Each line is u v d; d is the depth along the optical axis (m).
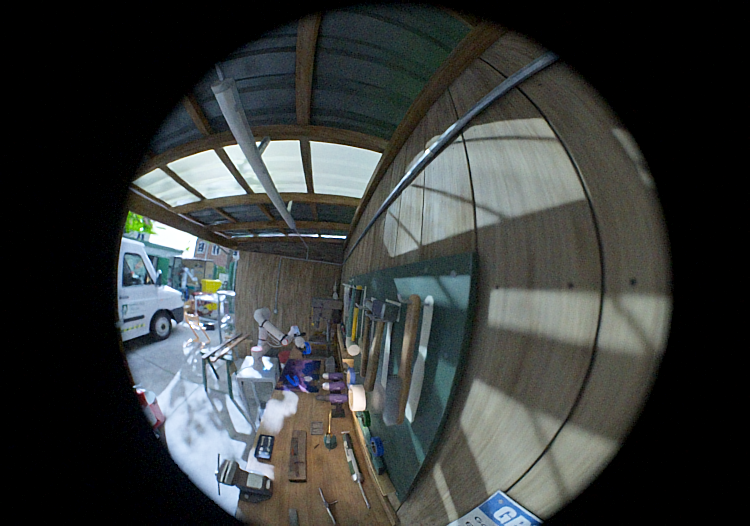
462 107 0.178
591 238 0.053
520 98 0.065
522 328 0.115
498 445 0.087
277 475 0.209
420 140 0.365
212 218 1.065
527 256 0.118
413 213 0.370
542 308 0.099
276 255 2.313
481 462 0.090
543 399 0.071
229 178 0.641
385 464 0.273
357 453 0.509
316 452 0.445
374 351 0.346
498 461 0.073
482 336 0.161
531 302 0.111
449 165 0.239
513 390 0.104
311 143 0.646
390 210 0.549
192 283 3.195
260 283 2.181
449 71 0.146
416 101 0.319
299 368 1.279
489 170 0.156
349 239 2.157
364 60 0.180
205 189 0.569
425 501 0.111
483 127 0.147
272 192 0.684
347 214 1.906
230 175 0.629
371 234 0.793
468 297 0.169
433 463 0.155
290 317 2.442
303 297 2.559
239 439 0.522
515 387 0.103
